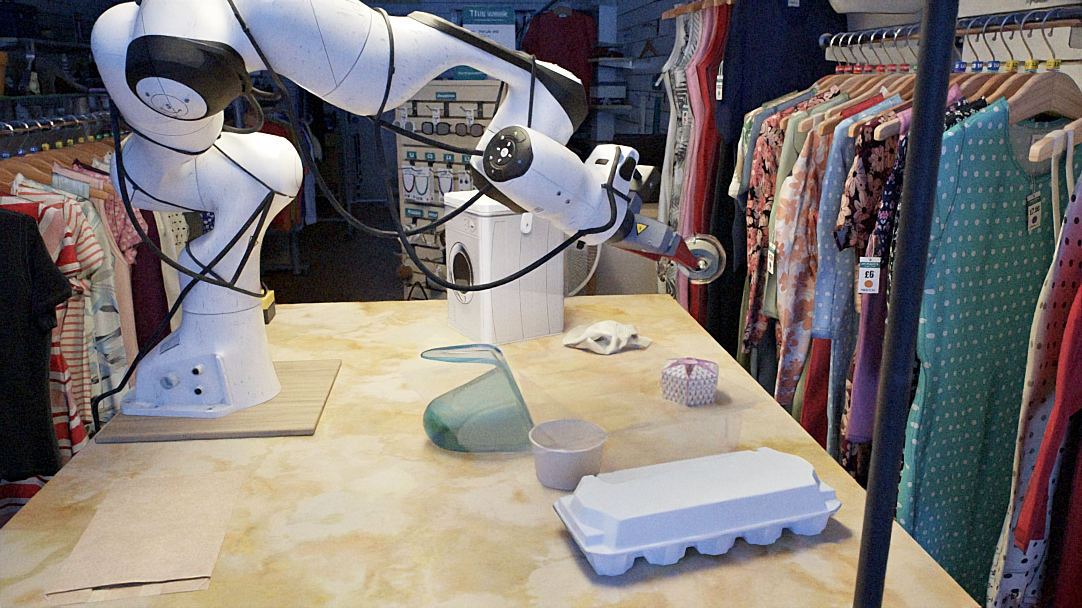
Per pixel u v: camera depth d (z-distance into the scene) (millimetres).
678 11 2287
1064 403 798
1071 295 854
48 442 1683
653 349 1457
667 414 1173
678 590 768
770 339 1811
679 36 2455
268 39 798
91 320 1939
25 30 5518
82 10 6935
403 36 863
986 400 1239
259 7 784
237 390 1158
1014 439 1299
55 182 1953
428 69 886
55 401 1782
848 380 1379
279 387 1233
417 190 3017
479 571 798
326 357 1416
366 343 1492
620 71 5631
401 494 947
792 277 1502
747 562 812
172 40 775
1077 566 924
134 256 2188
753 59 1942
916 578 784
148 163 1030
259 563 810
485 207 1406
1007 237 1168
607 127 5927
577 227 984
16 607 740
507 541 850
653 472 870
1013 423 1287
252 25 793
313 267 6135
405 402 1218
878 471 509
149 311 2293
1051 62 1128
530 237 1463
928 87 445
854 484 968
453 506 920
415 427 1130
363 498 938
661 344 1484
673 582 780
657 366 1370
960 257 1132
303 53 810
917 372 1210
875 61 1824
